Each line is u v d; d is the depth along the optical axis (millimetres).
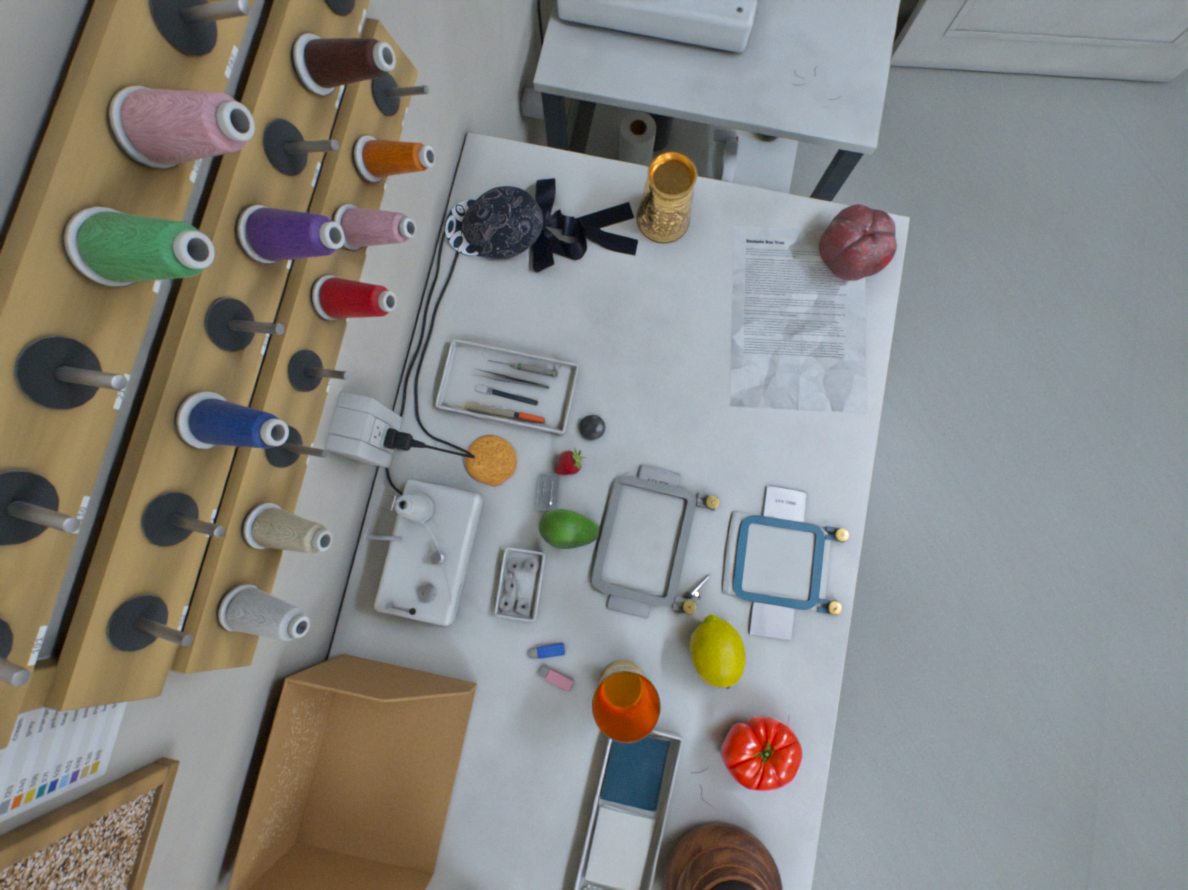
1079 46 1912
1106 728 1740
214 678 632
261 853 760
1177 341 1906
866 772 1724
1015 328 1912
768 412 955
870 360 967
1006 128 2012
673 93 1234
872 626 1782
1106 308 1922
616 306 980
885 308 979
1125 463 1851
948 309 1922
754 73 1240
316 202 597
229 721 677
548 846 864
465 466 943
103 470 440
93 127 344
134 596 443
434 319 974
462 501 885
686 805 872
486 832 867
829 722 888
